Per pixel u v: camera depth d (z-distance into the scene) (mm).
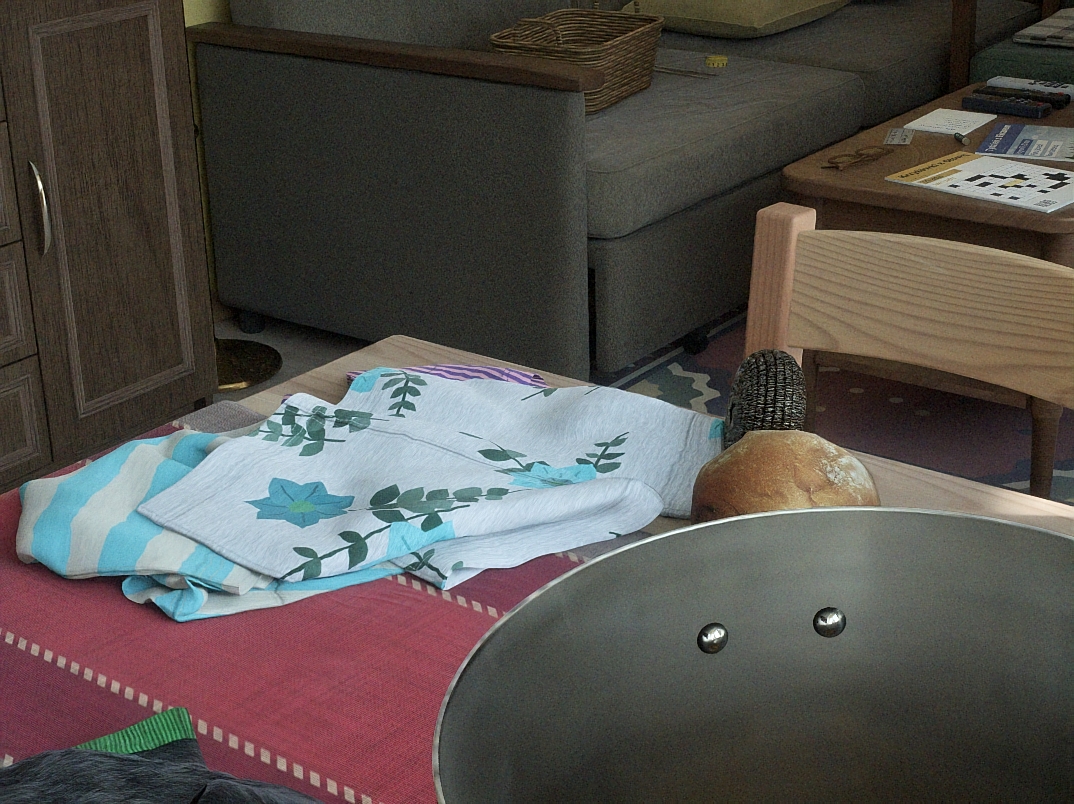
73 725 827
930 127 3000
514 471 1034
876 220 2738
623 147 3092
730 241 3339
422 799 766
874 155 2815
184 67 2863
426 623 908
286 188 3345
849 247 1189
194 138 3196
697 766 515
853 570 504
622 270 3069
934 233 2686
